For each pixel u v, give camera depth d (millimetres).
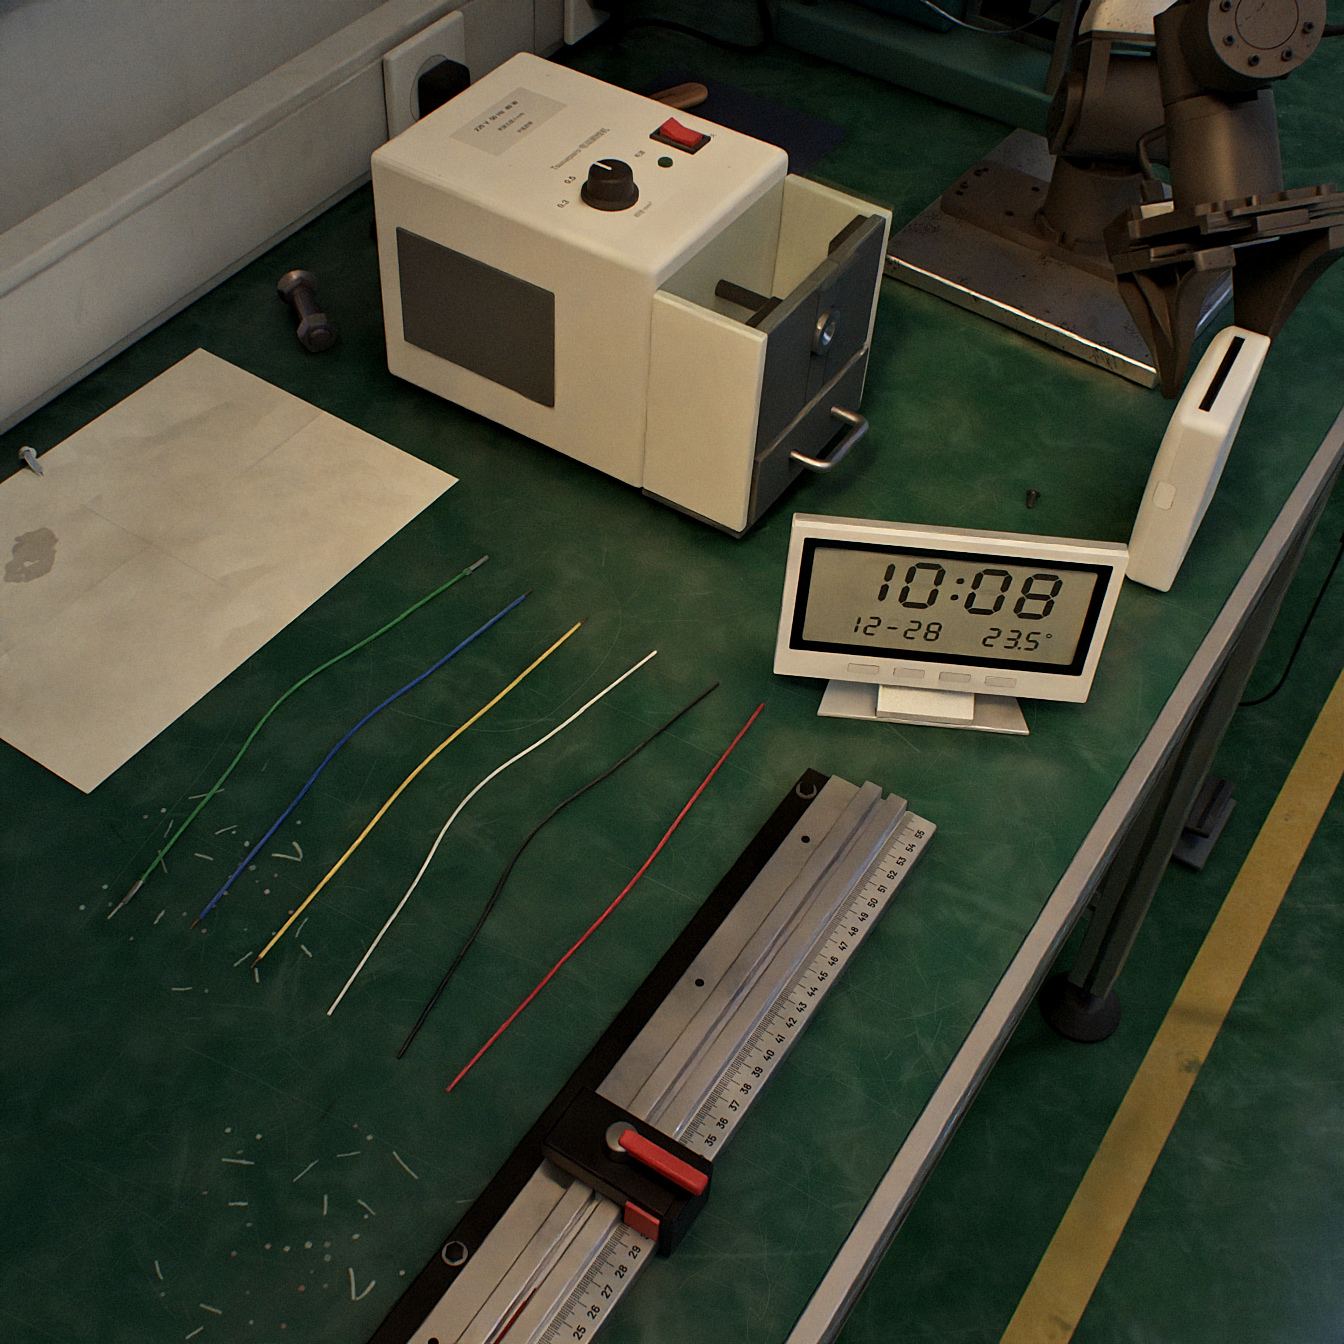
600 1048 786
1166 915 1819
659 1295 719
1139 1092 1677
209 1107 766
